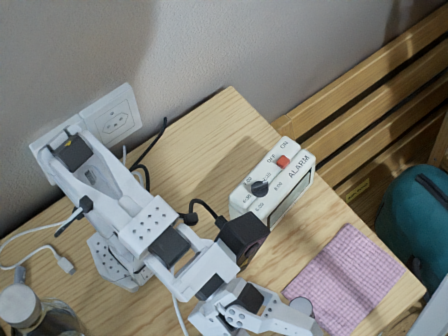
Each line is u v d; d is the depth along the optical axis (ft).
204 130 3.021
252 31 3.041
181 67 2.890
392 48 4.012
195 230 2.777
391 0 3.702
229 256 2.167
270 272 2.664
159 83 2.869
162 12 2.552
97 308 2.629
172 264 2.006
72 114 2.636
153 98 2.919
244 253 2.198
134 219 2.009
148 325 2.582
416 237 3.979
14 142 2.522
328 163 4.358
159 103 2.975
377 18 3.748
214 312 2.015
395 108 4.937
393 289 2.591
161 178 2.911
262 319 1.945
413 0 3.884
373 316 2.542
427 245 3.919
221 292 2.007
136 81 2.756
